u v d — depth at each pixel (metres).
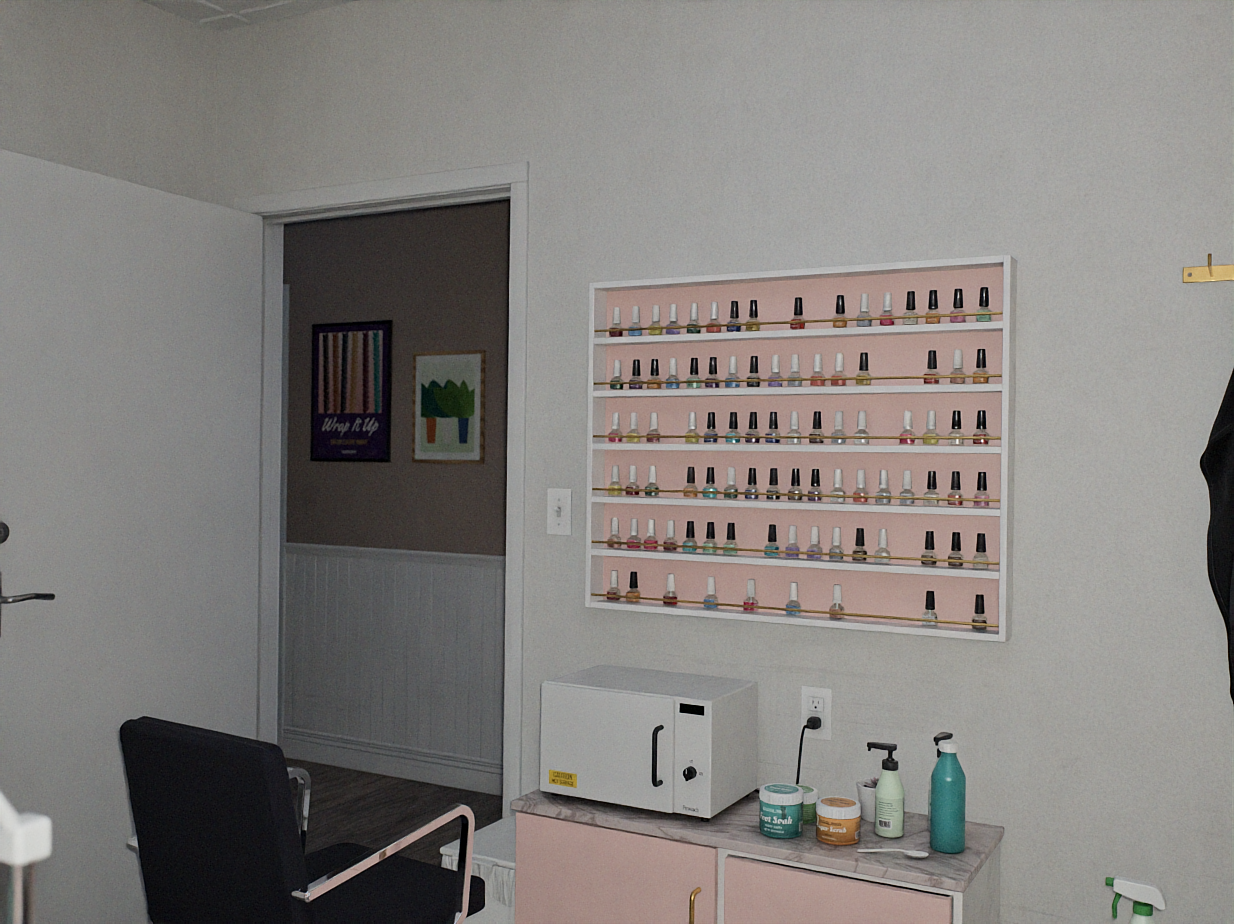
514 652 2.981
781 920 2.250
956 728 2.470
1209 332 2.248
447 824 4.349
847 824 2.270
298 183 3.355
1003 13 2.432
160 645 3.104
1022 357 2.410
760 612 2.655
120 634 2.990
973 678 2.454
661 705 2.423
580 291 2.910
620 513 2.843
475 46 3.064
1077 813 2.356
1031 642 2.399
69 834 2.863
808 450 2.555
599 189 2.886
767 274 2.600
